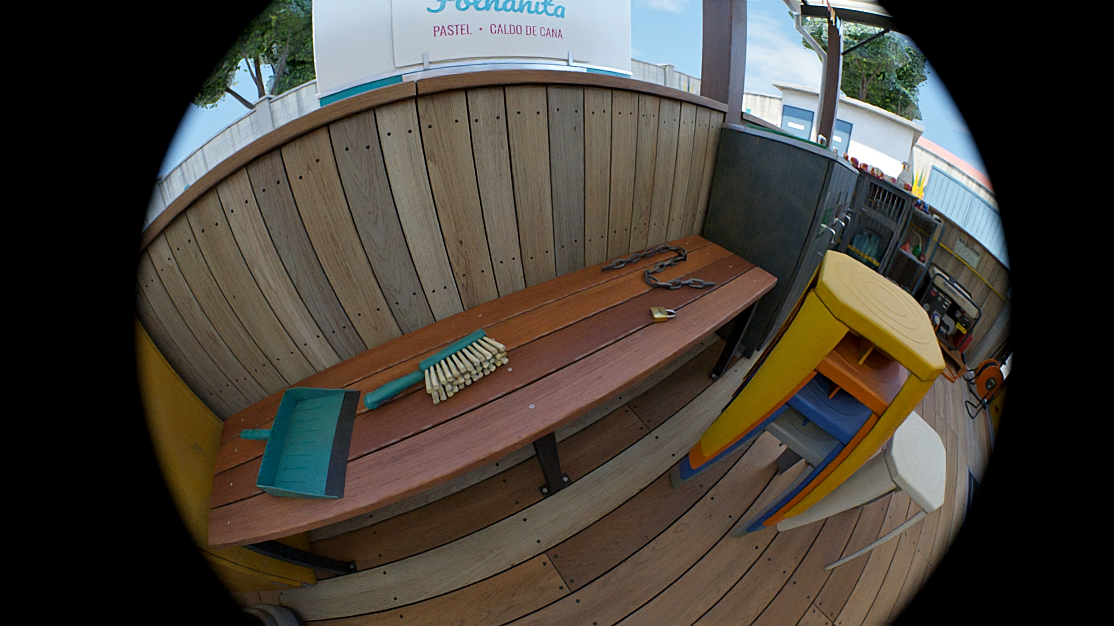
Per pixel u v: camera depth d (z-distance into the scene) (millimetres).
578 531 639
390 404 458
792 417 408
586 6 1604
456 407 463
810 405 332
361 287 520
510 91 456
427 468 369
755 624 340
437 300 658
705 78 756
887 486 266
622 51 2142
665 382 1036
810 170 587
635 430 887
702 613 411
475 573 527
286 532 223
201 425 246
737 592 435
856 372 263
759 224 843
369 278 522
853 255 1528
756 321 1005
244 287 323
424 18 1093
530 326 628
